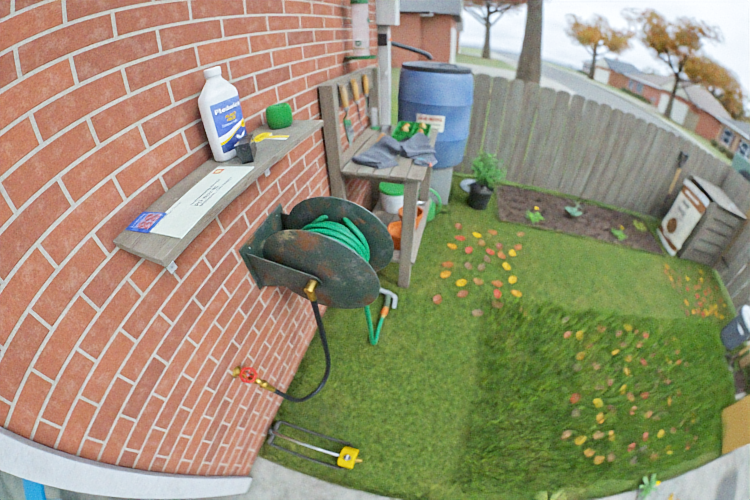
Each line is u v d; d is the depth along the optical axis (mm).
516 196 2662
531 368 1314
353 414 1223
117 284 414
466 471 955
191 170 572
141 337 478
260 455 1019
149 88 377
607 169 2229
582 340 1429
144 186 450
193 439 617
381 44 1539
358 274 807
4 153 131
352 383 1355
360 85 1361
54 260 265
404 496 880
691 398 836
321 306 1621
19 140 153
